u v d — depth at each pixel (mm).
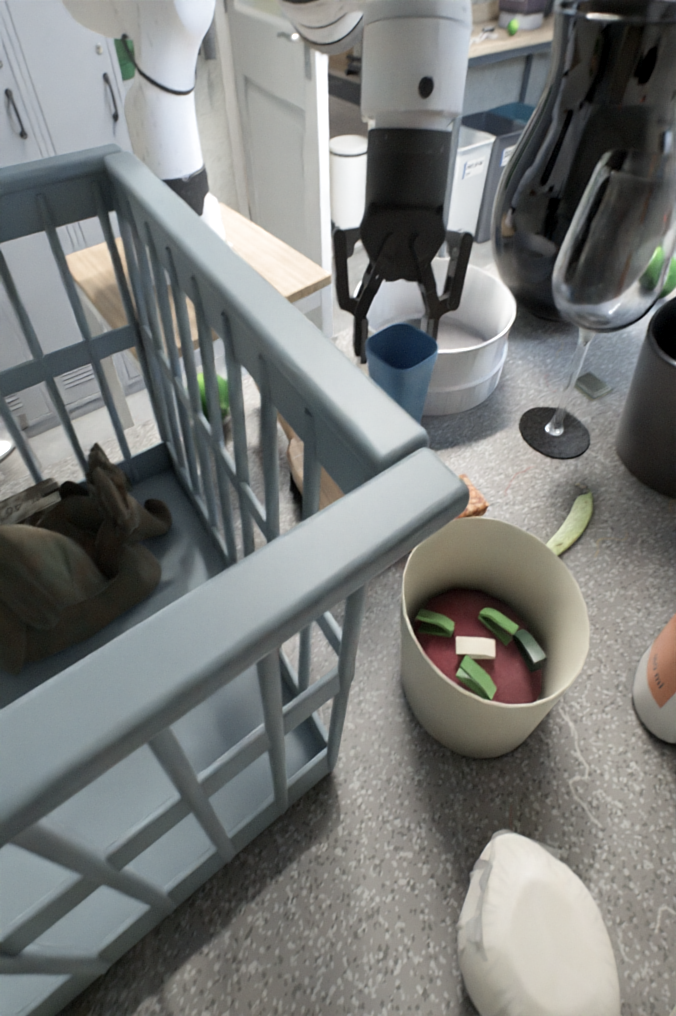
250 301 217
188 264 259
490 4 2689
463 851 303
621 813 314
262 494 491
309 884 294
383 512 141
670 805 316
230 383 261
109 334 413
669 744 339
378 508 142
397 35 349
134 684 111
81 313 394
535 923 232
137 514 381
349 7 380
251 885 295
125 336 422
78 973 233
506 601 387
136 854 196
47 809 100
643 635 389
